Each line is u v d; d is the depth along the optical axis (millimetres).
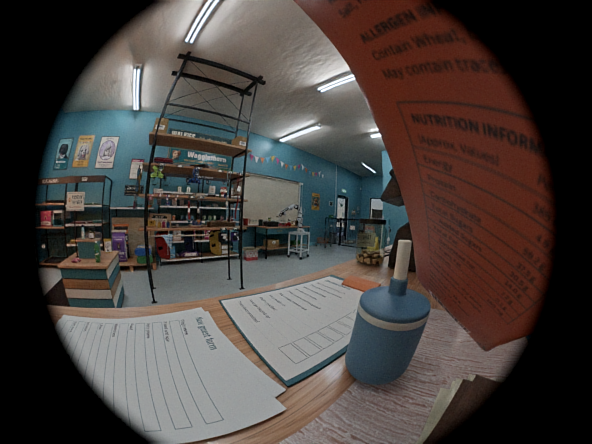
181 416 56
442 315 219
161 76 1605
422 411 59
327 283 426
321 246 6506
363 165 6944
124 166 2383
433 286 57
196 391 93
